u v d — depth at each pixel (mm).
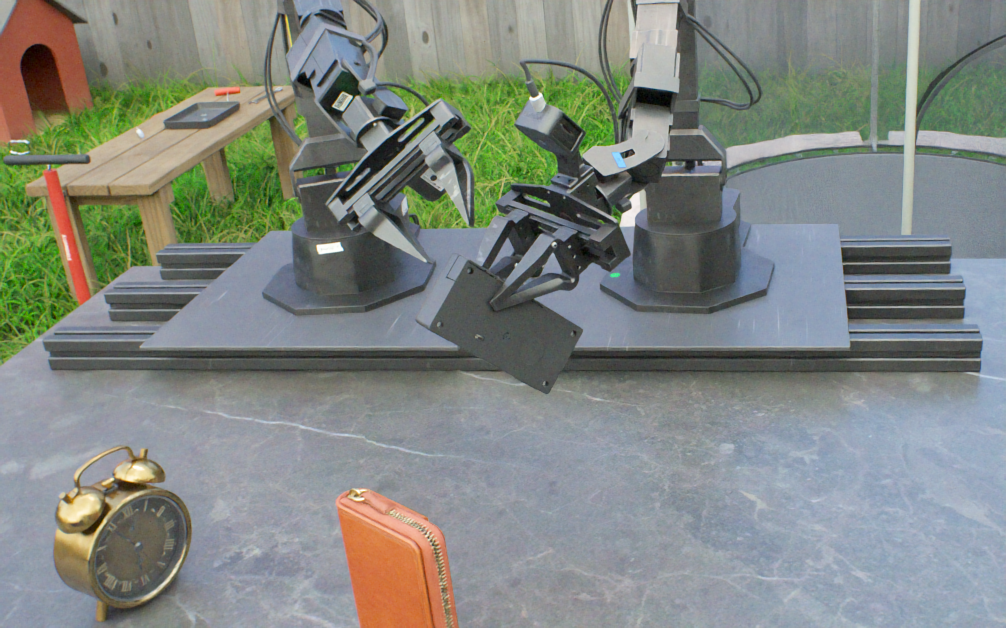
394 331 1374
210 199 4677
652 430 1225
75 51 6035
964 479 1109
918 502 1079
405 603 881
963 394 1257
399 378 1366
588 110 5409
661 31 1163
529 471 1165
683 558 1022
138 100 6197
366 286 1466
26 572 1058
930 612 939
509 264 1067
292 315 1433
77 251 3525
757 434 1205
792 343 1286
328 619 974
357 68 1135
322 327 1395
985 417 1211
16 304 3911
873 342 1299
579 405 1283
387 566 879
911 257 1556
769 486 1117
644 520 1077
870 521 1056
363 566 903
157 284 1567
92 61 6336
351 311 1428
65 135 5689
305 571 1036
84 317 1583
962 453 1151
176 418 1308
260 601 1001
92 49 6307
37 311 3651
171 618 986
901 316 1434
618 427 1234
